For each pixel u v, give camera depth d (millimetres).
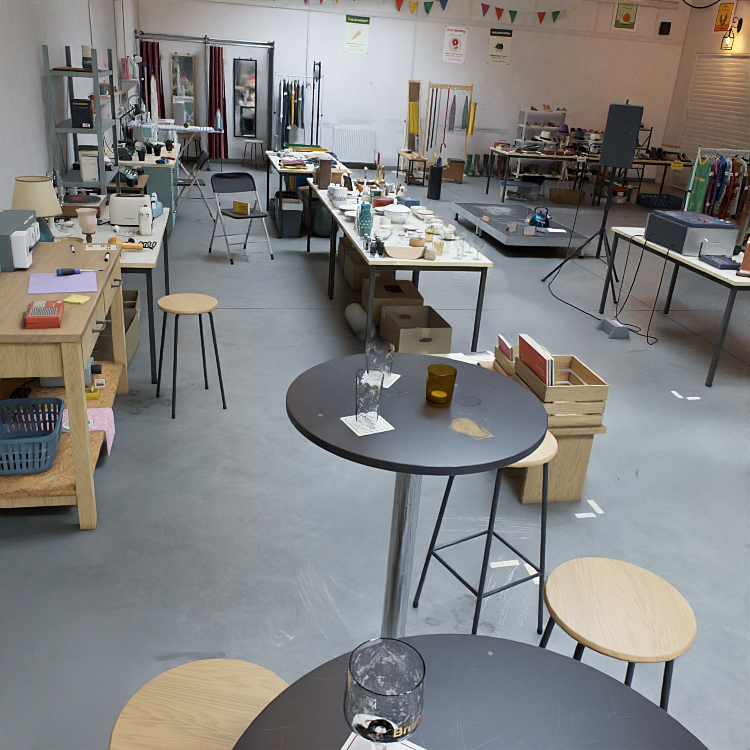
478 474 3658
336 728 917
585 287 7080
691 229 5141
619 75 13994
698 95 13652
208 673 1393
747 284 4661
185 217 8701
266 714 929
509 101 13772
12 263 3307
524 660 1047
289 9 12409
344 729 917
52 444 3026
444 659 1037
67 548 2897
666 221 5399
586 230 9745
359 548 3033
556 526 3285
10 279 3219
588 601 1665
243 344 5055
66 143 5803
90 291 3135
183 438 3780
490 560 3022
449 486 2500
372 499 3380
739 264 4920
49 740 2098
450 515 3305
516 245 8584
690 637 1579
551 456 2300
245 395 4307
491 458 1586
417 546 3074
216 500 3281
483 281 4690
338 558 2963
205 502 3261
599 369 5102
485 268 4657
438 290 6620
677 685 2463
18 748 2067
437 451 1598
